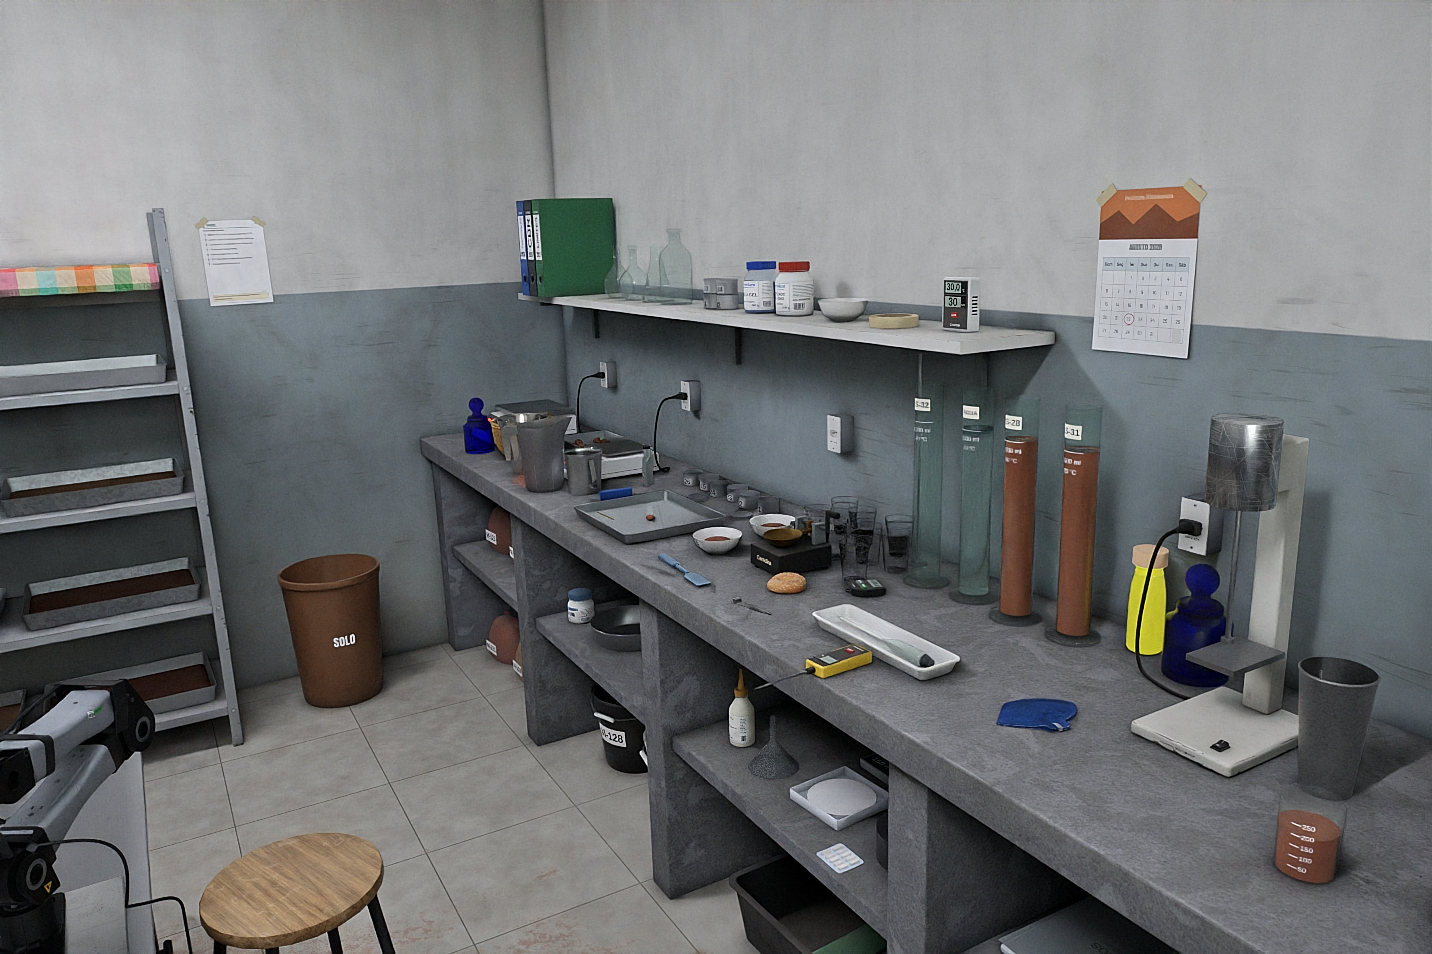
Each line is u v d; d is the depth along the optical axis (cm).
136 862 152.4
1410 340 151.3
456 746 350.1
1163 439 190.2
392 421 410.8
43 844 130.7
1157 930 124.8
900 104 238.7
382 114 388.0
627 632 323.3
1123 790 145.1
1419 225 148.1
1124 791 144.8
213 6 354.3
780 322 248.0
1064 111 199.0
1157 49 180.0
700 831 267.0
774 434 306.1
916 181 237.7
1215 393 179.7
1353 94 153.3
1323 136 157.9
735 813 271.8
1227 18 168.4
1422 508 153.1
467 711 375.7
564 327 438.9
